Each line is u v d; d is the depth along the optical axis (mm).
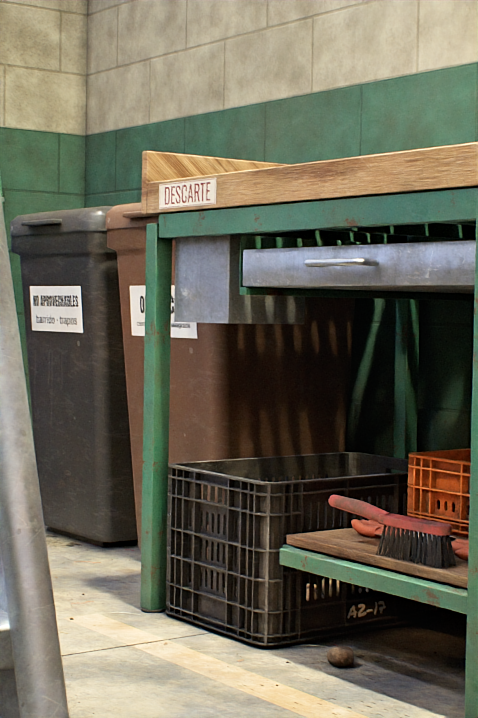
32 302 3673
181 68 4051
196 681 2271
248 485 2508
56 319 3570
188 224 2656
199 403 3056
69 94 4481
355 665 2392
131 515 3509
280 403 3106
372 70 3358
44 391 3661
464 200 2049
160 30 4145
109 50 4393
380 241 3108
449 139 3143
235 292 2610
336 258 2339
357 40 3404
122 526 3496
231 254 2601
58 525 3662
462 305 3111
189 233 2653
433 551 2189
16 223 3676
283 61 3649
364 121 3384
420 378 3225
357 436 3411
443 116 3158
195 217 2636
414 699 2188
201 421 3055
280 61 3660
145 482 2780
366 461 2998
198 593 2642
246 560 2535
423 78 3212
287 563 2405
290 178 2385
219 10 3890
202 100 3962
